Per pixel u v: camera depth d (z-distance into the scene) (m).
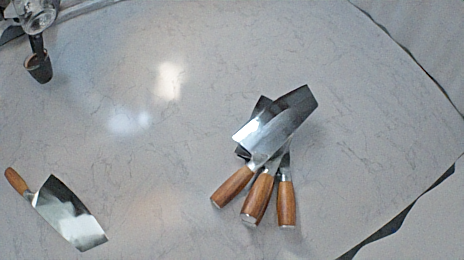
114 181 0.494
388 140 0.588
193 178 0.512
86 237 0.418
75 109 0.587
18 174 0.455
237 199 0.493
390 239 0.345
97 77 0.650
